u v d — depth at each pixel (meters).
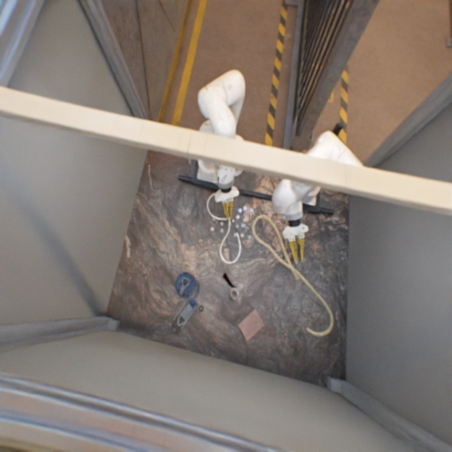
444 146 0.668
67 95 0.649
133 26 1.517
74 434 0.292
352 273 1.037
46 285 0.673
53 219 0.662
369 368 0.837
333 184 0.353
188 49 2.461
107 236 0.957
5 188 0.520
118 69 0.821
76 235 0.767
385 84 2.348
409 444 0.603
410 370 0.669
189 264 1.087
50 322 0.692
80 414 0.295
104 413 0.296
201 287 1.062
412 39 2.476
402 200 0.349
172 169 1.203
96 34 0.725
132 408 0.322
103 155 0.849
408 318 0.698
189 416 0.439
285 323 1.025
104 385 0.478
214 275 1.075
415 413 0.639
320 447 0.456
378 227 0.900
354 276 1.017
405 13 2.559
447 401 0.564
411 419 0.649
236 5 2.608
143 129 0.375
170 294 1.055
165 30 2.021
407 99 2.303
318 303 1.045
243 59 2.429
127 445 0.293
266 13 2.579
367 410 0.764
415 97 2.308
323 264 1.087
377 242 0.892
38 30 0.548
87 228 0.818
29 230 0.592
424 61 2.408
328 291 1.057
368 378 0.835
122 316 1.032
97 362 0.594
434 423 0.588
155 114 2.061
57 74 0.609
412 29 2.507
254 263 1.088
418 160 0.752
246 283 1.066
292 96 2.312
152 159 1.217
